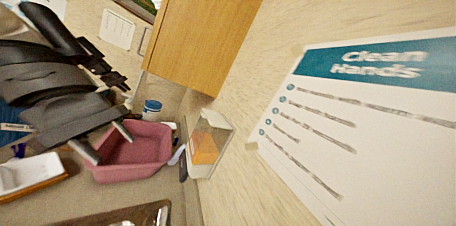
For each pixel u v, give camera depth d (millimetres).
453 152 87
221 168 323
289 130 195
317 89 179
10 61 130
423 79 106
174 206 389
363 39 151
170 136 580
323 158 148
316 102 174
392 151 108
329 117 156
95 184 349
